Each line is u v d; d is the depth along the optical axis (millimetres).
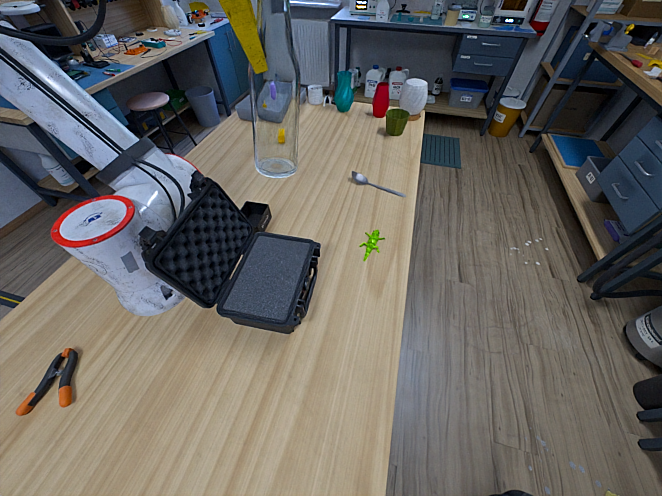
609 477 1067
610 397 1248
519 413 1204
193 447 410
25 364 484
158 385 464
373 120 1095
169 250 411
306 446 411
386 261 638
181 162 547
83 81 1639
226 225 526
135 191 476
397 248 664
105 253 417
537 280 1657
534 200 2139
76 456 402
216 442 414
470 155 2549
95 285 590
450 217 2007
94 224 420
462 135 2790
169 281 405
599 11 2069
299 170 870
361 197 786
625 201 1409
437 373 1309
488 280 1654
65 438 416
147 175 490
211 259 485
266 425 428
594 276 1679
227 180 833
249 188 809
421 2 2565
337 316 548
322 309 558
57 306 557
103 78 1672
